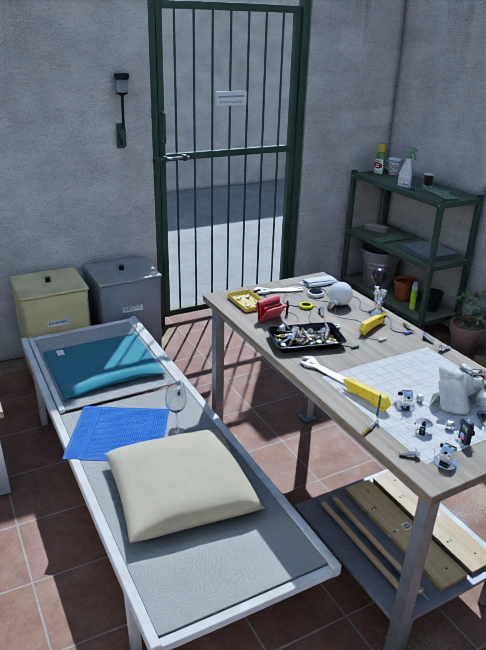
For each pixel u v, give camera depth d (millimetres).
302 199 3869
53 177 3071
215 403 2597
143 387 2561
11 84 2795
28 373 3247
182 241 5273
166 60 6182
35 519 2292
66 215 3186
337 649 1833
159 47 3076
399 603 1641
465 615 1947
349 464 2633
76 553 2150
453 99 3459
